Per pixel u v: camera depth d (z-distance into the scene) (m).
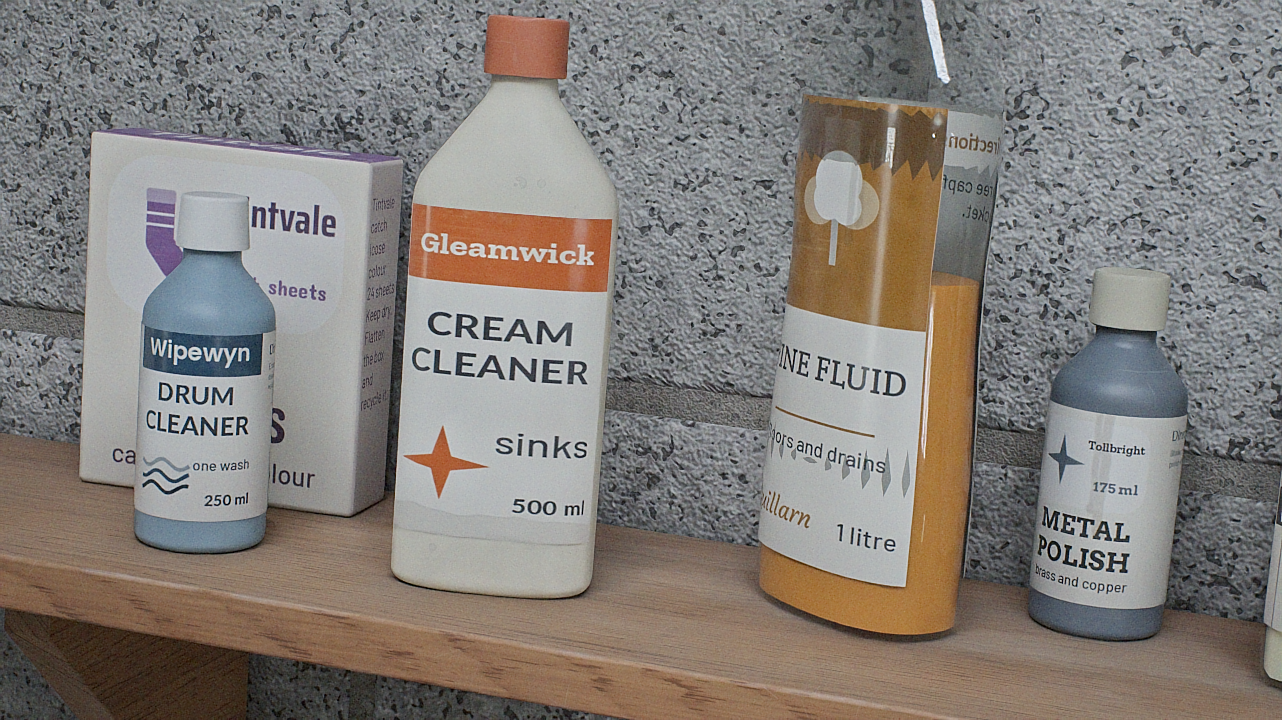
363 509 0.888
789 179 0.860
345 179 0.853
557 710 0.922
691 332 0.881
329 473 0.872
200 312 0.784
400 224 0.915
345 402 0.866
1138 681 0.729
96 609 0.769
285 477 0.877
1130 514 0.766
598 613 0.762
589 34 0.878
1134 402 0.760
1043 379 0.839
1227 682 0.737
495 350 0.757
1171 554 0.833
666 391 0.890
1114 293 0.768
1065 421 0.773
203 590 0.755
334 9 0.912
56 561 0.775
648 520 0.898
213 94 0.935
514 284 0.753
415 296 0.762
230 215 0.792
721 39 0.861
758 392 0.876
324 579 0.779
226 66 0.932
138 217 0.877
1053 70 0.823
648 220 0.881
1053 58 0.822
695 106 0.868
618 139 0.880
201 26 0.933
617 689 0.710
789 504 0.775
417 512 0.771
